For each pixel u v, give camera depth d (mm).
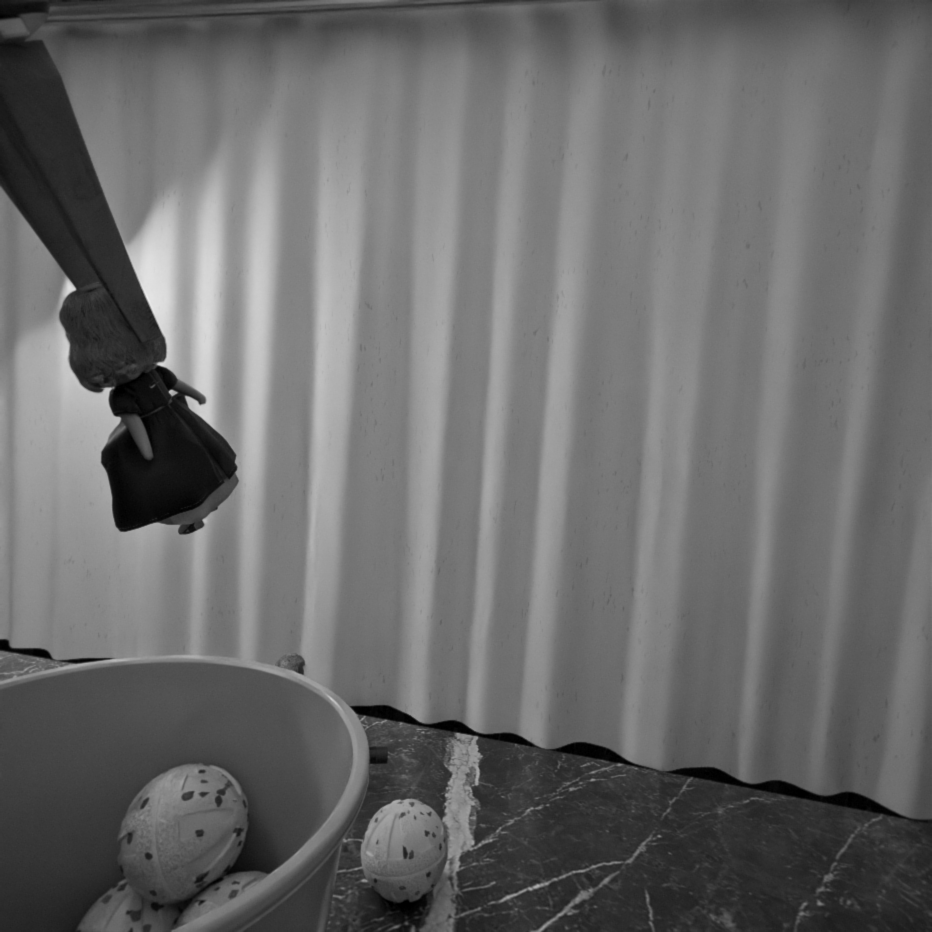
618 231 790
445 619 869
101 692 441
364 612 896
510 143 813
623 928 548
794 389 748
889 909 599
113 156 934
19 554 1006
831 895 610
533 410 834
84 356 293
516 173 810
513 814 690
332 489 878
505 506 838
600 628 839
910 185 715
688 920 563
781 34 739
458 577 872
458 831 655
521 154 806
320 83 861
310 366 900
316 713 424
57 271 971
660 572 794
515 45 804
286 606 931
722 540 789
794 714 793
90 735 438
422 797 707
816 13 724
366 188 843
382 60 833
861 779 788
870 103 724
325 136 864
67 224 272
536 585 840
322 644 893
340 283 864
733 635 799
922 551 739
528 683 849
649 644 802
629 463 814
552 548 820
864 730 783
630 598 820
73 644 989
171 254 909
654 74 769
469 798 712
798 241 738
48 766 422
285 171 865
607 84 775
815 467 763
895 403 745
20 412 989
